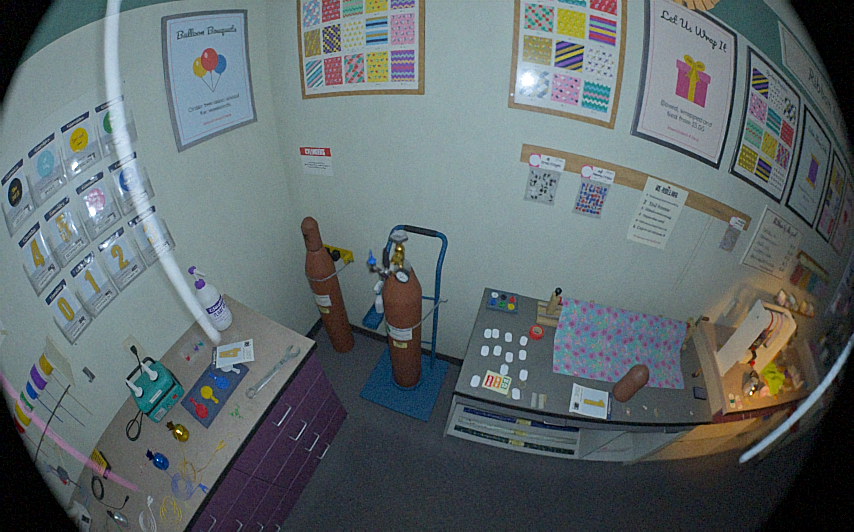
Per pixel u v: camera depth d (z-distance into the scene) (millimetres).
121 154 532
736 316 822
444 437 1429
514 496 1080
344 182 1326
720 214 678
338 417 1341
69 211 347
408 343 1298
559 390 884
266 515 715
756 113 384
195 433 591
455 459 1309
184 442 548
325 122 1169
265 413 732
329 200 1428
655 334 946
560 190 975
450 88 912
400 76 936
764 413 410
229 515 511
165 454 477
